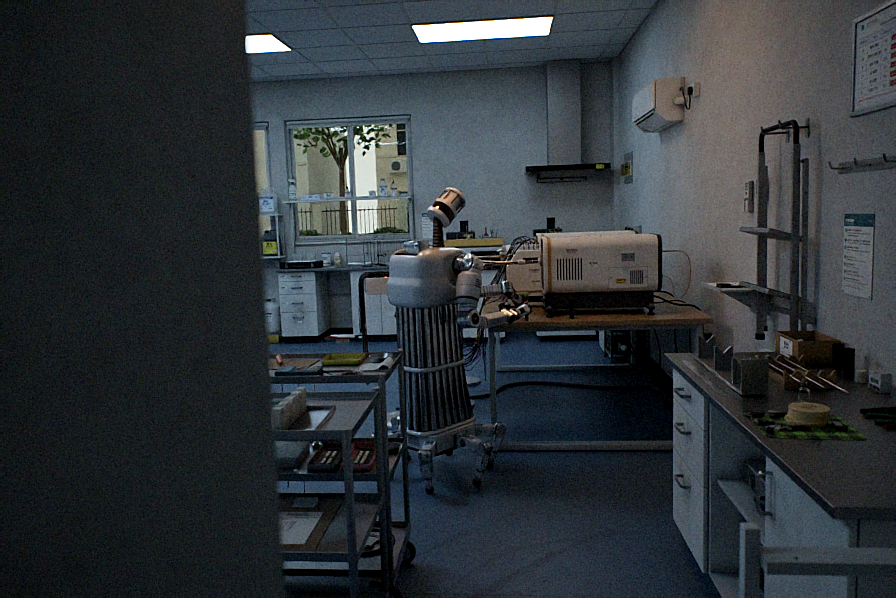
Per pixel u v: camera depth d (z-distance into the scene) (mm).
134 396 270
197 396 324
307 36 6105
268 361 421
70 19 237
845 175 2525
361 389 5652
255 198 406
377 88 7924
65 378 229
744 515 2144
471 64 7508
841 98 2542
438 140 7927
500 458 3962
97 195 249
